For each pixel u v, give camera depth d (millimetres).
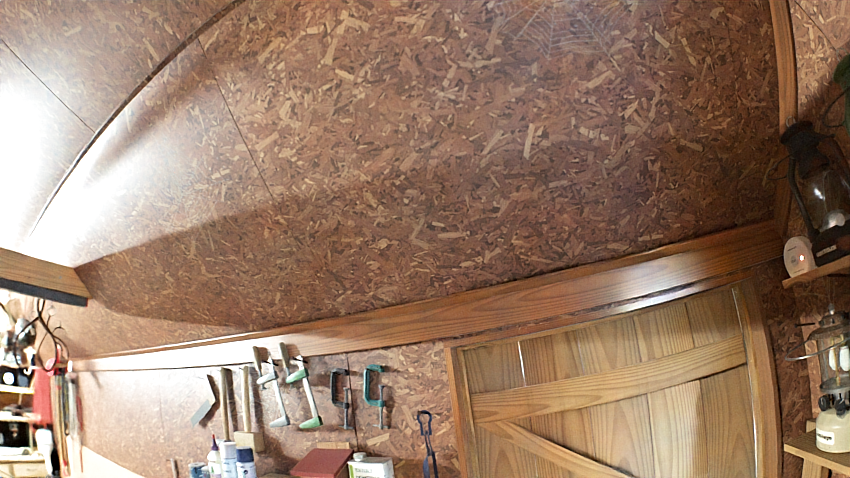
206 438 1211
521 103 665
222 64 689
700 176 660
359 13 605
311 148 788
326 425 1028
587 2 523
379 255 926
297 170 824
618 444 814
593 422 859
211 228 966
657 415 793
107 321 1443
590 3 522
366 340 1026
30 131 724
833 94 323
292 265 992
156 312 1272
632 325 884
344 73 681
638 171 692
